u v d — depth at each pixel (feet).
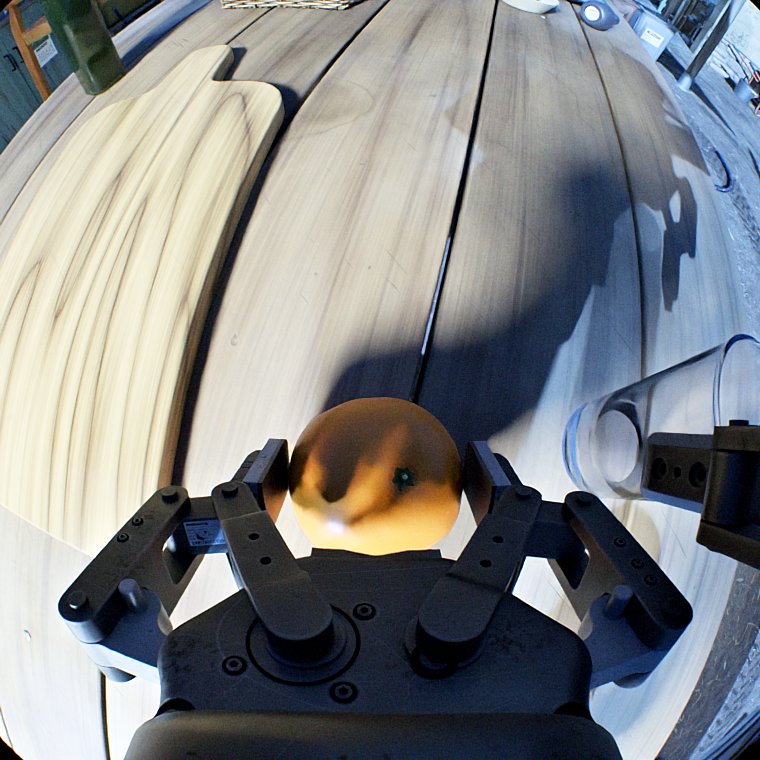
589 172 0.767
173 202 0.609
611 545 0.252
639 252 0.728
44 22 1.438
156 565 0.251
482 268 0.667
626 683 0.174
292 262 0.649
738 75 6.535
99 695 0.409
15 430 0.480
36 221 0.595
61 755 0.304
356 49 0.856
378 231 0.675
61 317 0.540
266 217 0.672
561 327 0.648
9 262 0.565
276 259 0.650
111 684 0.421
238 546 0.240
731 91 6.783
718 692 2.272
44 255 0.572
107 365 0.525
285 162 0.712
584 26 1.114
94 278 0.563
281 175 0.701
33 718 0.329
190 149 0.647
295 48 0.852
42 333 0.530
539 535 0.325
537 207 0.717
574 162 0.771
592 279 0.681
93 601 0.173
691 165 0.853
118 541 0.240
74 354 0.525
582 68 0.942
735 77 6.740
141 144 0.653
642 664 0.166
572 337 0.645
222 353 0.602
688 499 0.238
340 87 0.793
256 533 0.257
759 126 6.287
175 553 0.316
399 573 0.248
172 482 0.543
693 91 5.700
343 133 0.742
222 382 0.590
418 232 0.679
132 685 0.429
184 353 0.546
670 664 0.478
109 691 0.415
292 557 0.235
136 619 0.193
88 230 0.589
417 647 0.180
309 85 0.795
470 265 0.667
